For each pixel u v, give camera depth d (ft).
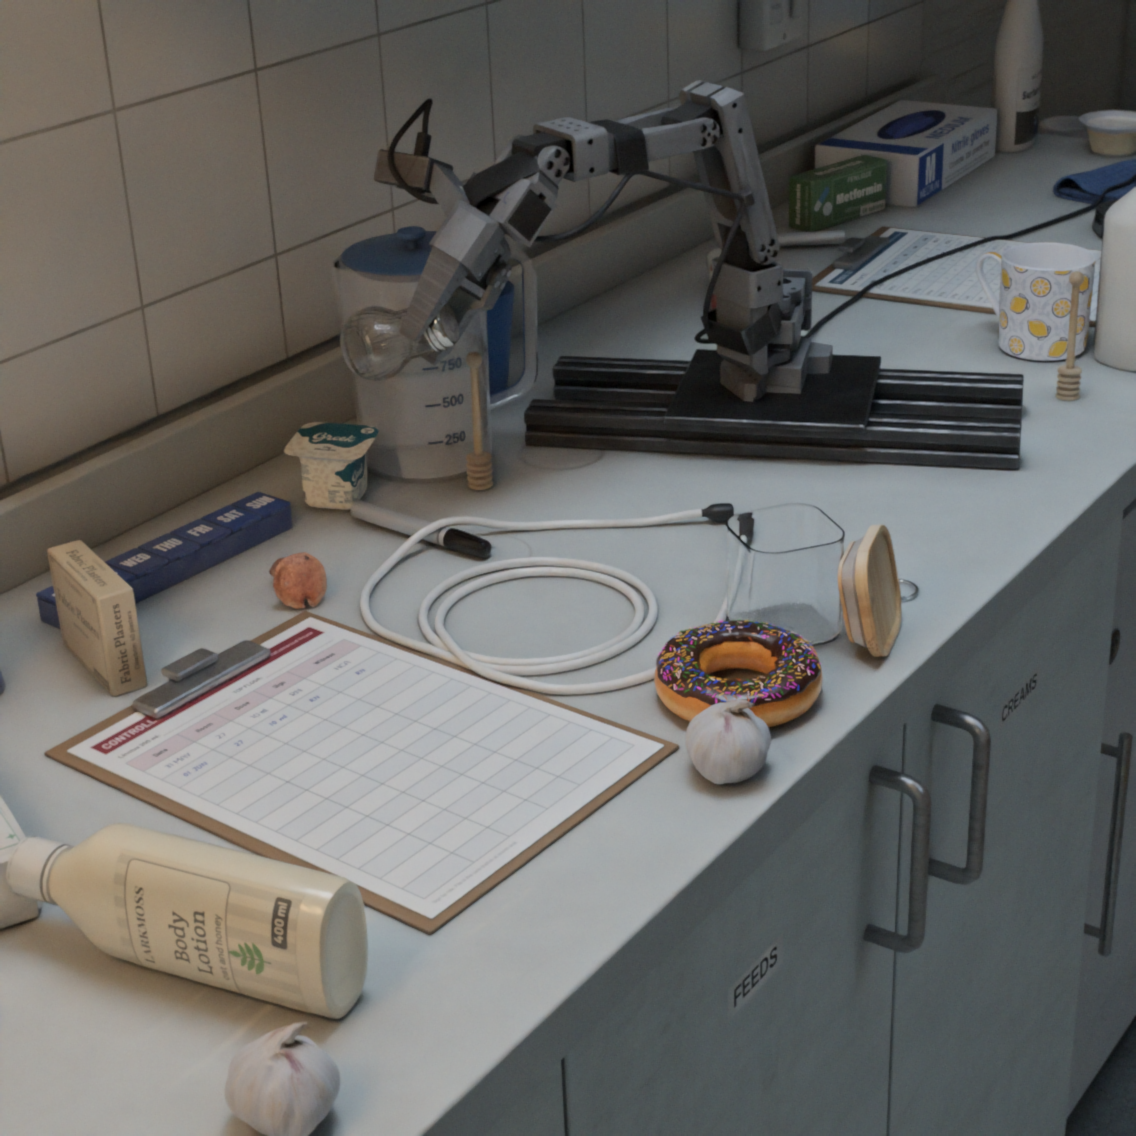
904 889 4.569
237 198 5.116
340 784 3.781
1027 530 4.706
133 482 4.880
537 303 6.141
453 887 3.463
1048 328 5.650
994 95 7.767
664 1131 3.791
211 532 4.707
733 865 3.614
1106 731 6.048
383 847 3.583
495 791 3.737
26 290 4.614
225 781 3.808
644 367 5.513
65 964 3.333
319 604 4.502
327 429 4.993
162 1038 3.149
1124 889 6.640
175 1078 3.062
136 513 4.913
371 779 3.793
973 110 7.674
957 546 4.643
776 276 5.038
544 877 3.504
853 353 5.842
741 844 3.622
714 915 3.756
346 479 4.900
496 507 4.947
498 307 5.431
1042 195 7.260
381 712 4.022
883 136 7.368
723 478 5.054
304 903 3.068
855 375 5.337
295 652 4.269
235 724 4.002
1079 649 5.245
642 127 4.805
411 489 5.069
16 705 4.137
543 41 6.051
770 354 5.203
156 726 4.007
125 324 4.894
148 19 4.733
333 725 3.983
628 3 6.381
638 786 3.760
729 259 5.075
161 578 4.580
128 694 4.160
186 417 5.048
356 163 5.468
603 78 6.361
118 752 3.921
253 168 5.140
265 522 4.801
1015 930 5.341
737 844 3.608
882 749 4.264
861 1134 4.703
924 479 4.998
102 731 3.998
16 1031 3.179
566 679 4.144
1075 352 5.708
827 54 7.561
